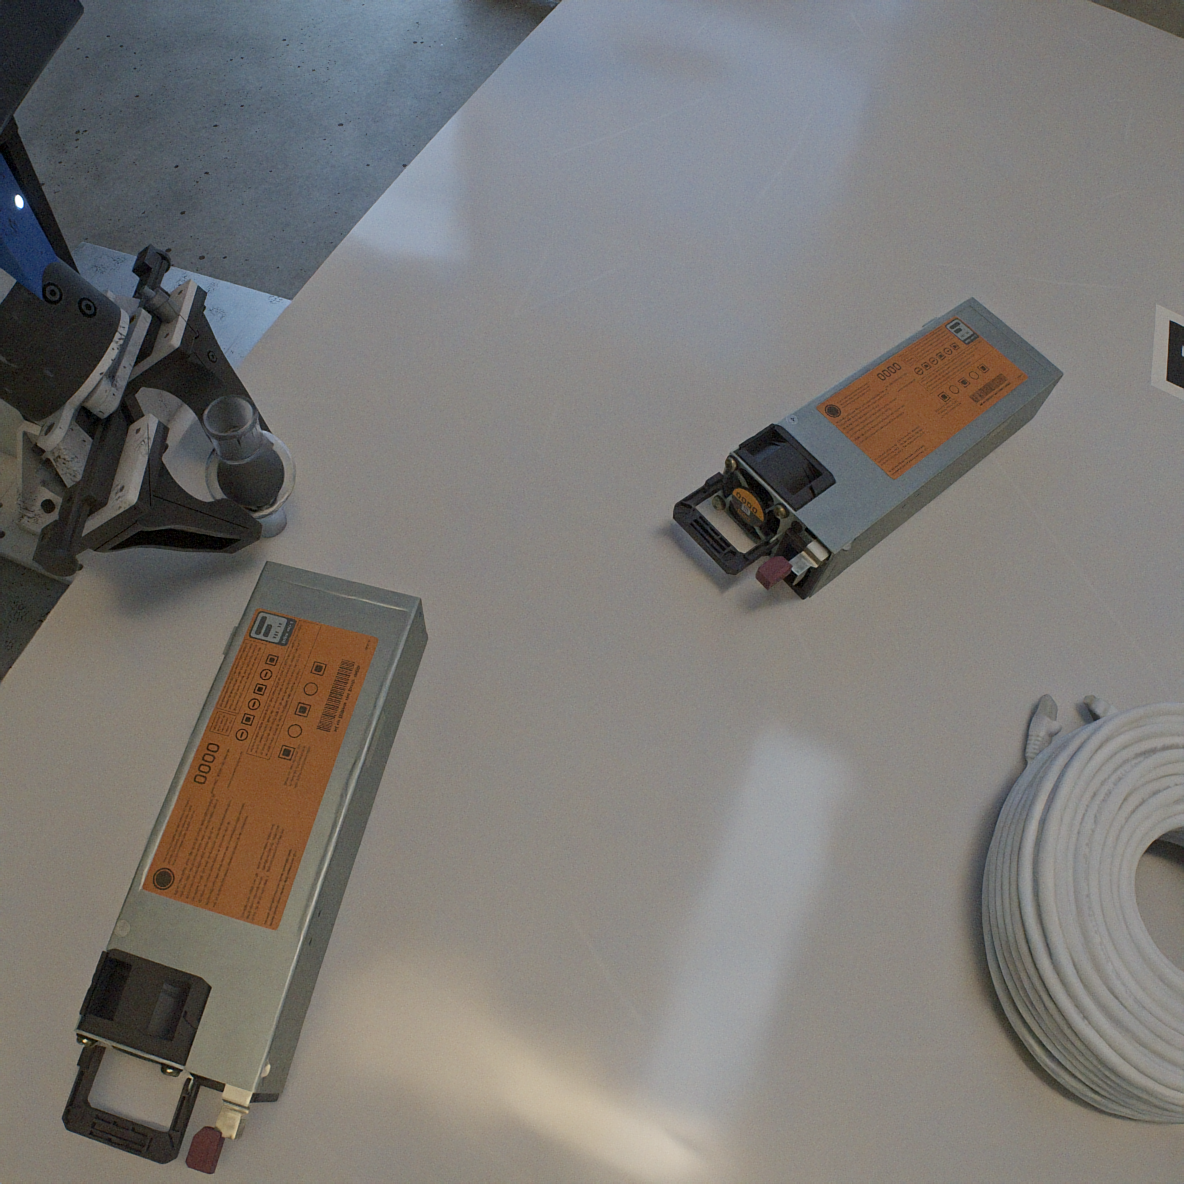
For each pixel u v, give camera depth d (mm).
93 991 300
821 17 722
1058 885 328
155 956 308
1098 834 339
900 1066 345
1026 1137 333
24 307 302
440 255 539
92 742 383
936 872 385
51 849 360
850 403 454
